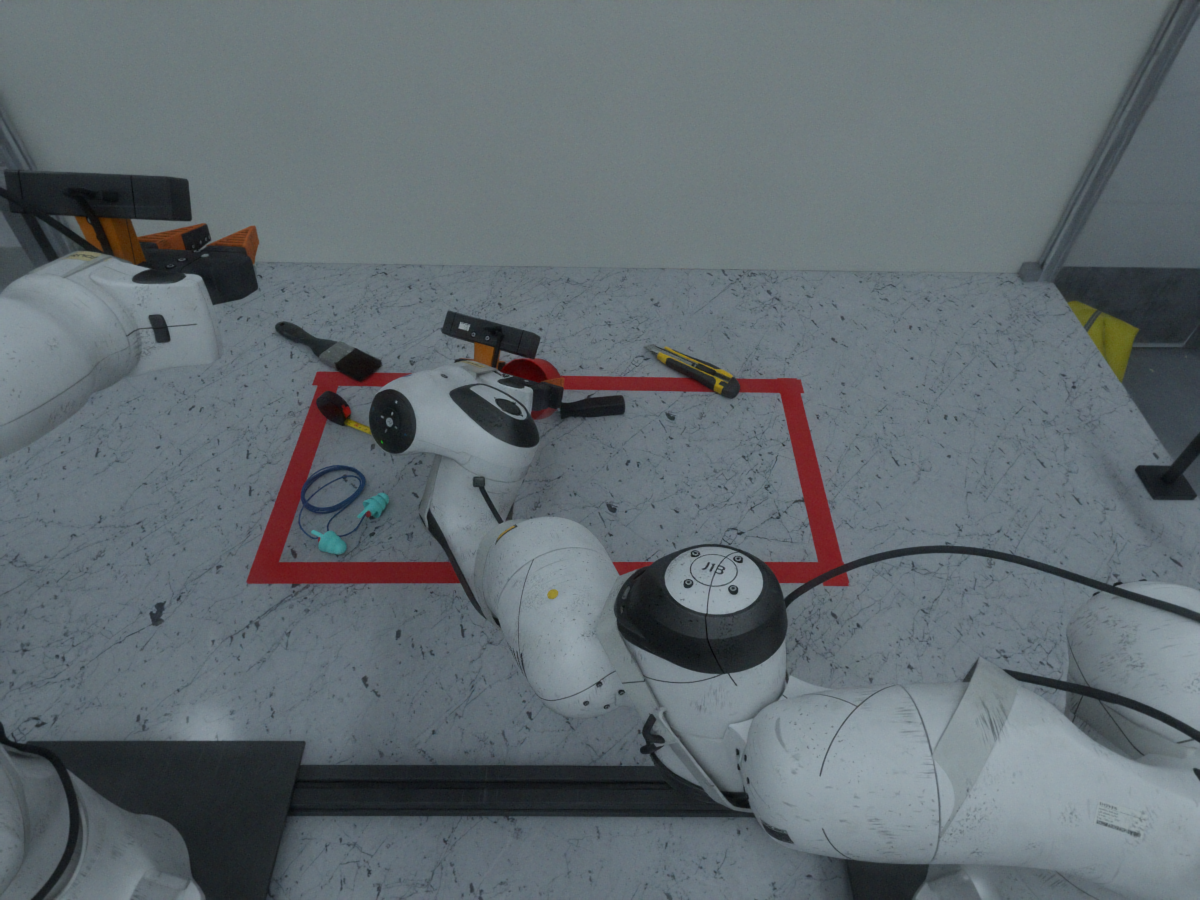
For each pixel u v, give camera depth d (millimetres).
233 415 1243
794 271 1539
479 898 791
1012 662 979
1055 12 1201
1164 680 510
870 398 1297
